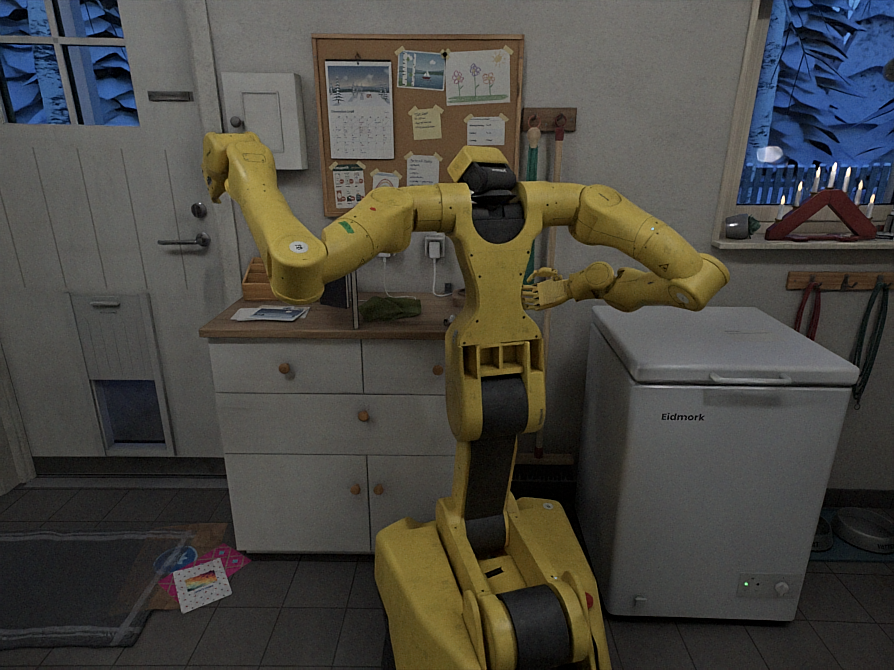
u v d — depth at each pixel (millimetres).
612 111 1814
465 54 1756
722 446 1509
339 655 1615
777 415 1476
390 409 1727
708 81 1781
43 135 1981
